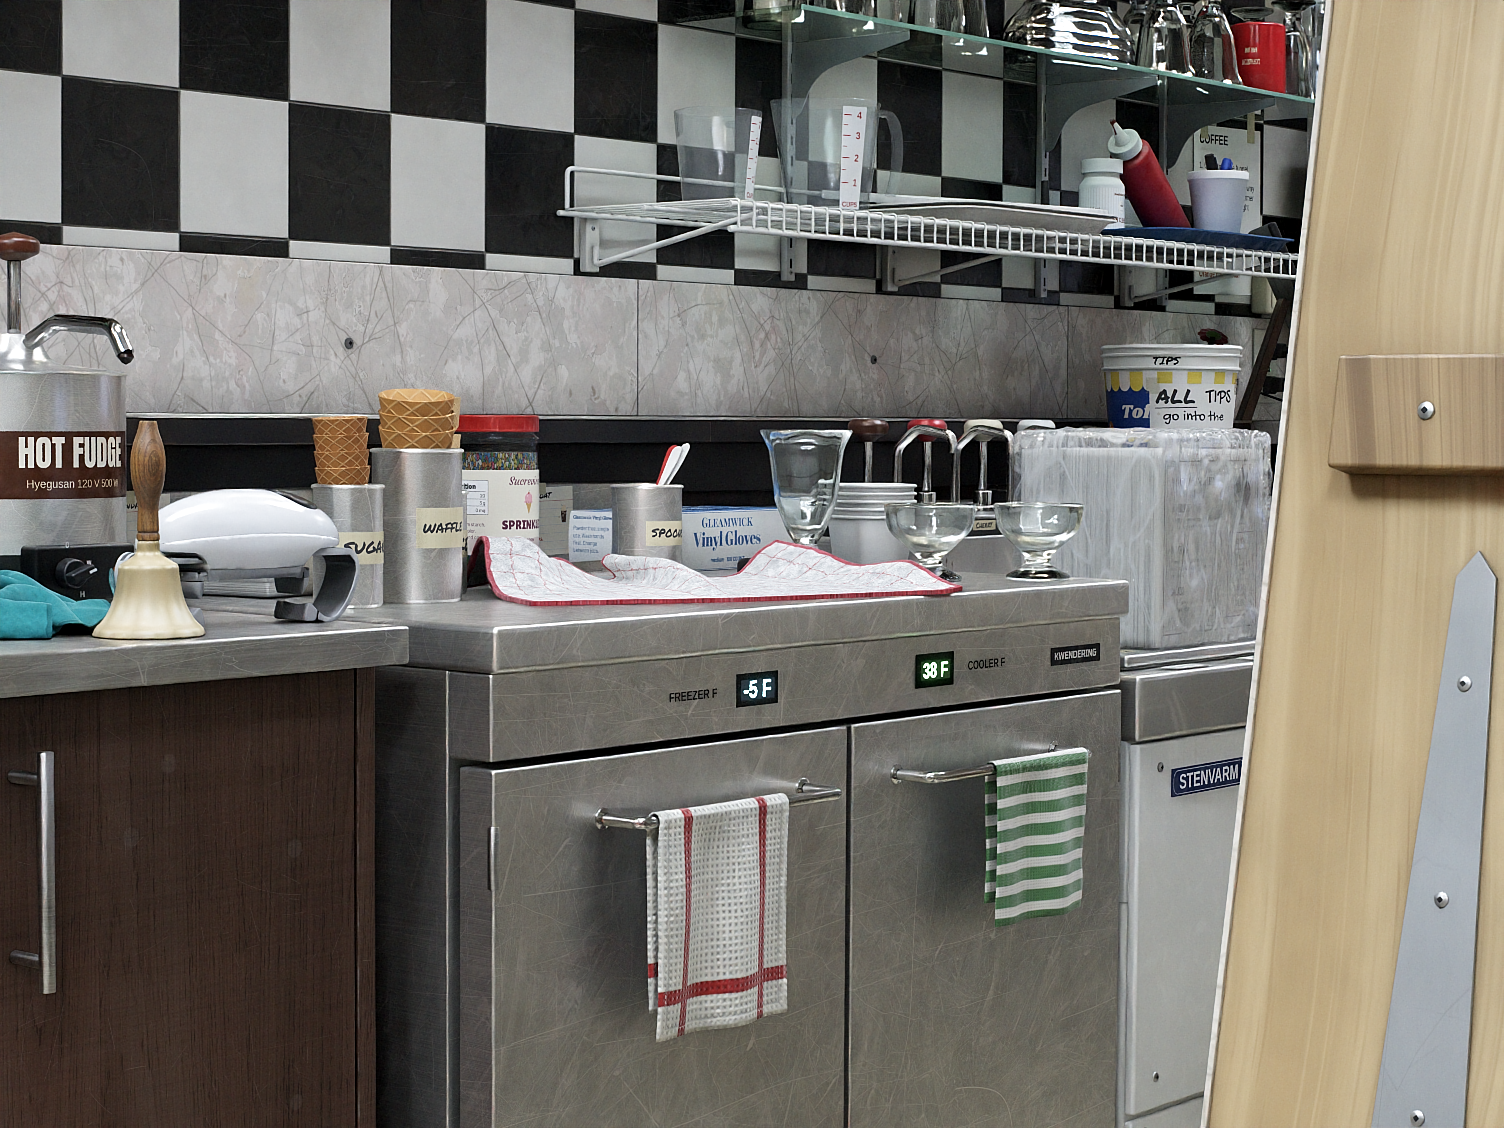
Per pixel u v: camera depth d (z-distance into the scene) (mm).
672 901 2308
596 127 3261
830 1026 2564
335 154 2959
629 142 3305
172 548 2144
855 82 3627
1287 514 1105
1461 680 1044
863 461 3345
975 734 2721
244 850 2144
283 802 2172
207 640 2061
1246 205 4386
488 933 2233
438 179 3074
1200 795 3040
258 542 2182
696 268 3403
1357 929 1058
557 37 3206
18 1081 1993
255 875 2154
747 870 2379
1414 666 1060
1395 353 1086
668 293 3359
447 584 2485
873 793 2601
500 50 3138
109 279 2737
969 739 2714
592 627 2294
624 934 2347
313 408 2942
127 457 2738
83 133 2713
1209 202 3969
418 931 2285
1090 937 2890
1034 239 3469
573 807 2294
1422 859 1044
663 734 2378
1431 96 1094
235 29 2850
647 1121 2377
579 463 3225
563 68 3216
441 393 2519
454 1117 2276
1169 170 4192
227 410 2855
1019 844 2699
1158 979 2988
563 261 3227
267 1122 2171
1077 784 2770
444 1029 2269
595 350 3266
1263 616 1102
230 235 2858
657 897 2315
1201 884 3048
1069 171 4008
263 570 2191
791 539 3146
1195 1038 3051
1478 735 1037
